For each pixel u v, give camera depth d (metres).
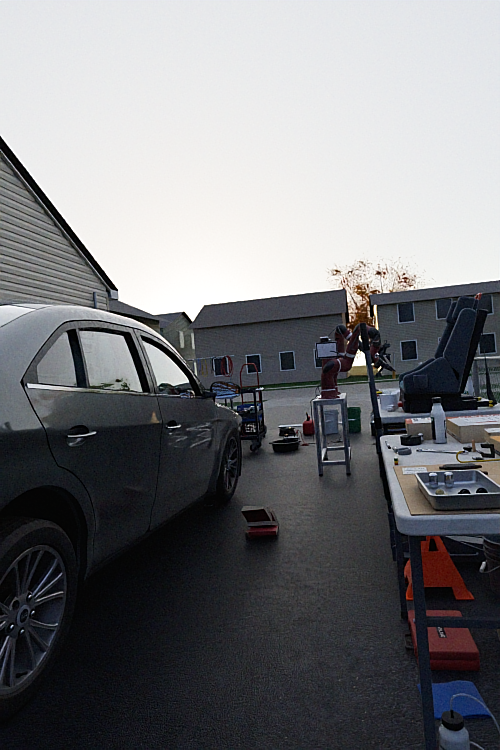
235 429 4.397
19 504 2.155
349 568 2.672
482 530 1.023
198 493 3.601
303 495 4.275
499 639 1.885
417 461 1.613
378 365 5.174
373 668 1.784
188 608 2.366
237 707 1.637
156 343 3.129
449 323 3.230
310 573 2.649
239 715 1.598
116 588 2.666
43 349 1.889
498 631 1.874
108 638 2.149
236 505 4.133
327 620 2.146
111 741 1.530
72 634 2.210
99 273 9.128
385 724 1.504
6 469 1.594
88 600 2.546
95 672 1.904
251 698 1.676
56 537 1.852
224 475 4.193
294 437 7.008
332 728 1.506
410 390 2.977
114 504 2.308
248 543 3.193
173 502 3.105
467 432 1.862
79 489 1.986
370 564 2.701
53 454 1.825
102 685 1.818
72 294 8.173
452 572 2.268
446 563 2.283
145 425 2.554
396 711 1.556
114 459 2.272
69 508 2.003
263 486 4.731
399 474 1.435
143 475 2.586
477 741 1.409
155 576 2.784
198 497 3.628
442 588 2.353
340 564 2.735
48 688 1.827
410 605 2.216
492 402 2.972
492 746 1.386
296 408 13.520
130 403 2.449
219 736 1.512
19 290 6.901
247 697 1.683
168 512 3.040
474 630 1.974
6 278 6.664
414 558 1.167
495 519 1.018
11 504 2.165
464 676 1.697
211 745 1.478
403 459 1.664
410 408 3.058
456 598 2.233
